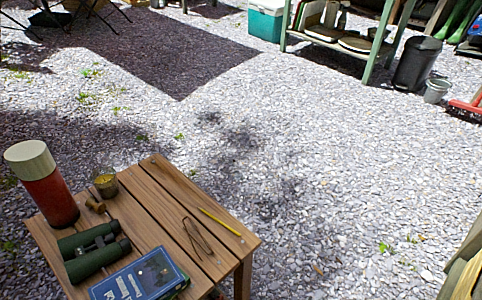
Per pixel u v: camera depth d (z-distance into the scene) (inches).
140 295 26.35
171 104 91.26
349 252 55.70
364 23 149.89
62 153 74.32
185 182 38.90
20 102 90.33
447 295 45.81
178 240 32.58
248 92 98.50
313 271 53.17
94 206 34.49
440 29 144.49
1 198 63.23
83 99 91.88
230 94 96.99
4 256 54.67
